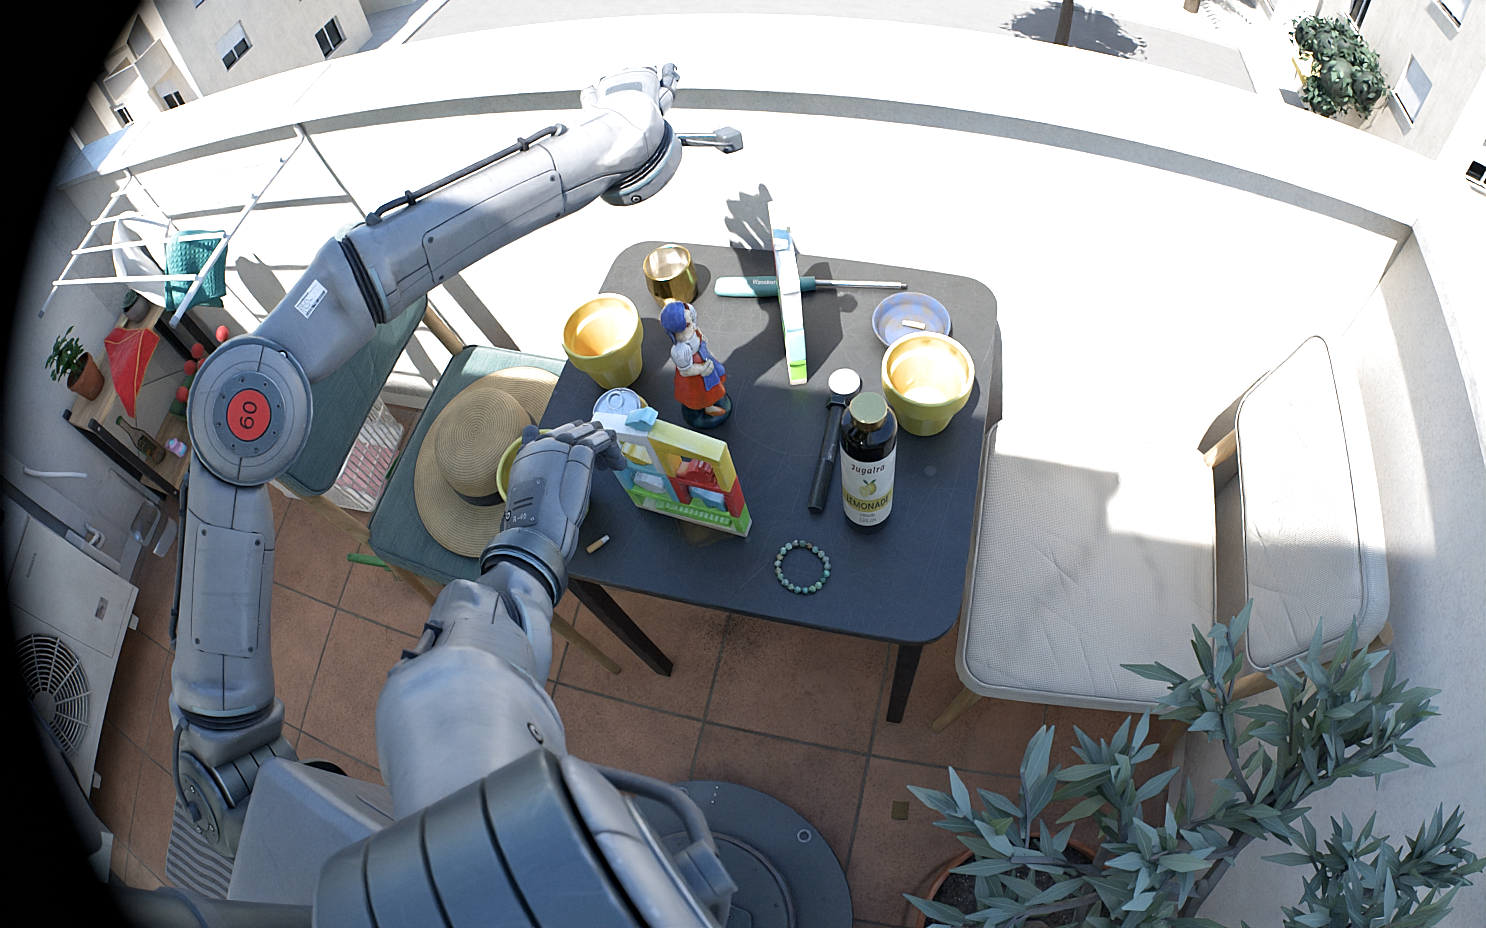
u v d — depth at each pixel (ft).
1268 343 3.385
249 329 5.251
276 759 1.140
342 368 3.331
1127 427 4.312
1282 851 2.794
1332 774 1.385
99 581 4.075
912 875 4.315
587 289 4.120
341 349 1.330
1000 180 2.949
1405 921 1.017
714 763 4.670
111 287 4.476
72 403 4.203
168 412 5.591
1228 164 2.491
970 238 3.285
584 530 2.859
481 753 0.598
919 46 2.699
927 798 1.507
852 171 3.067
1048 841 1.440
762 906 3.835
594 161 1.626
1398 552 2.467
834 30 2.770
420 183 3.453
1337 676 1.493
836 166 3.057
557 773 0.510
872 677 4.928
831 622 2.683
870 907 4.222
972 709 4.810
